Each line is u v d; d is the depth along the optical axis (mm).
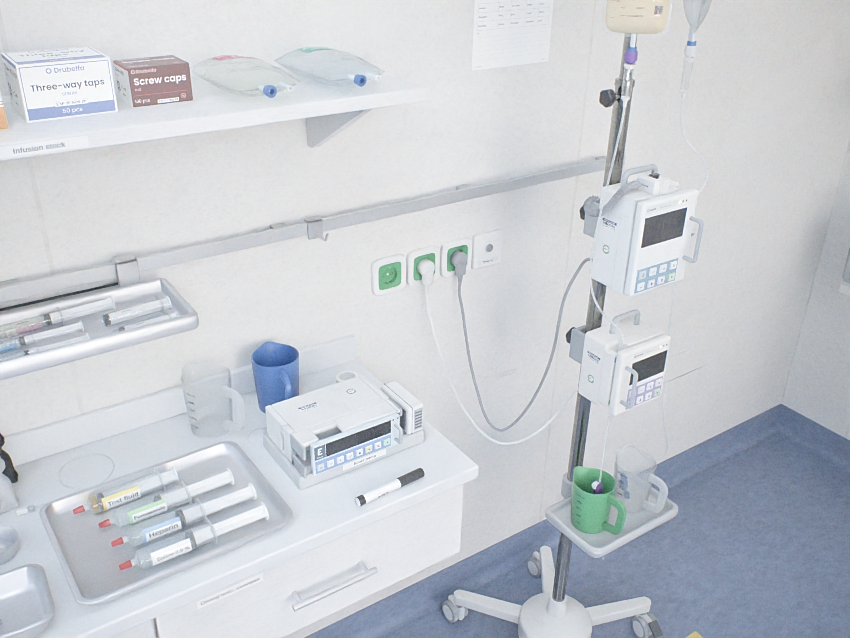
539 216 1992
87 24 1270
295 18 1453
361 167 1653
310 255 1667
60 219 1363
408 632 2264
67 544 1304
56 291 1408
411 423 1514
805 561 2529
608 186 1539
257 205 1556
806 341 2963
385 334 1865
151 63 1201
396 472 1481
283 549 1308
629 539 1791
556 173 1911
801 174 2570
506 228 1946
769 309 2791
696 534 2626
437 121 1712
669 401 2664
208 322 1597
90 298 1381
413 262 1813
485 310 2016
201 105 1211
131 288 1415
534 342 2168
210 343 1618
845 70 2480
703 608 2357
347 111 1277
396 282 1807
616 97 1520
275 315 1677
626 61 1406
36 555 1286
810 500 2781
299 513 1381
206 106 1206
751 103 2285
